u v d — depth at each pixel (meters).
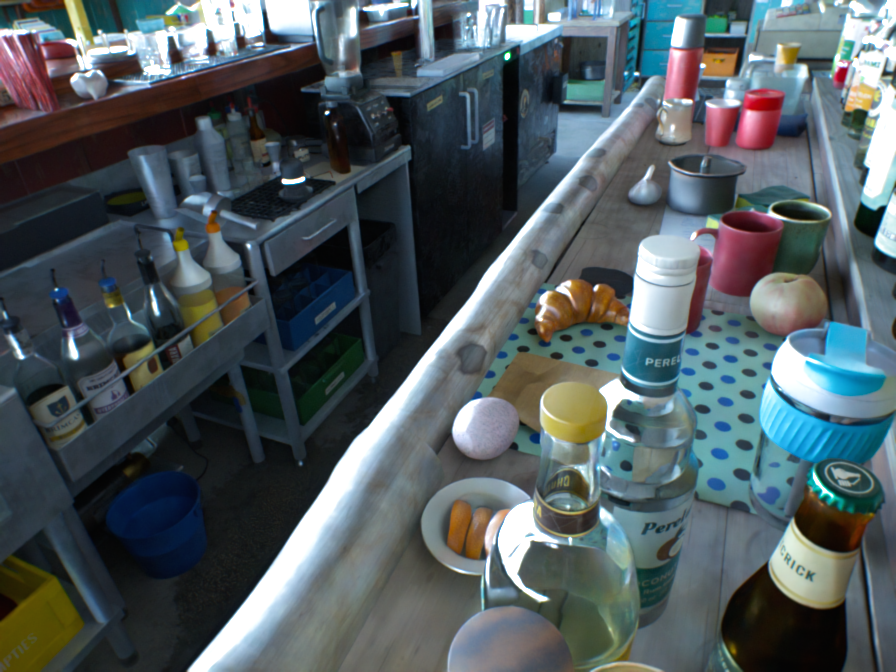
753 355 0.754
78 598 1.392
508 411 0.612
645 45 6.132
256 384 2.103
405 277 2.446
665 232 1.069
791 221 0.853
